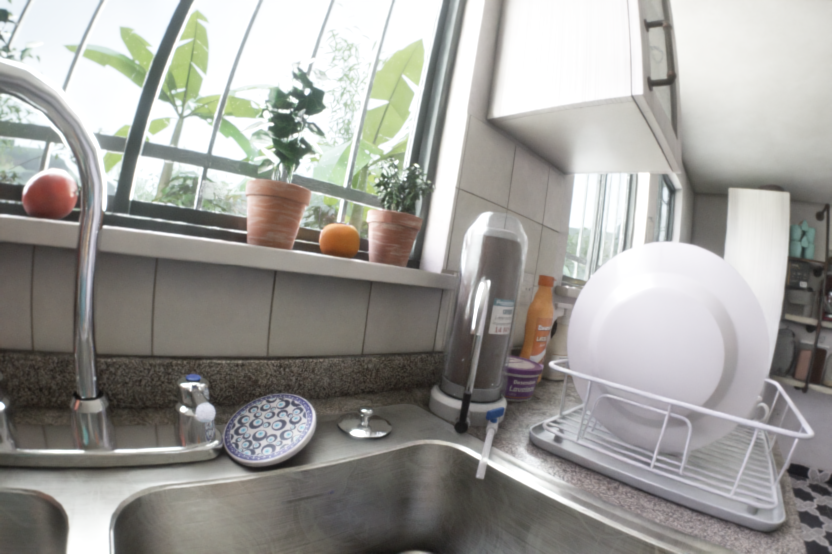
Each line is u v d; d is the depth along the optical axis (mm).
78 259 184
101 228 198
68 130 145
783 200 1646
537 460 392
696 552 209
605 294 413
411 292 584
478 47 599
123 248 266
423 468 407
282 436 300
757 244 1797
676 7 835
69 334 254
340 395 503
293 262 402
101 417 201
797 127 1146
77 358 189
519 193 747
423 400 551
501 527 347
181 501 218
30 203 196
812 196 1737
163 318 333
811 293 1721
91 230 188
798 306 1932
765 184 1922
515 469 362
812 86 831
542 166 797
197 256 323
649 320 359
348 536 339
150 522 193
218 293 376
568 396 676
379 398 528
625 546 251
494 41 627
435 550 402
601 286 419
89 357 197
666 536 238
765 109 1159
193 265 350
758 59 881
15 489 118
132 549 164
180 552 211
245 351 409
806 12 532
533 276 822
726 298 306
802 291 1759
